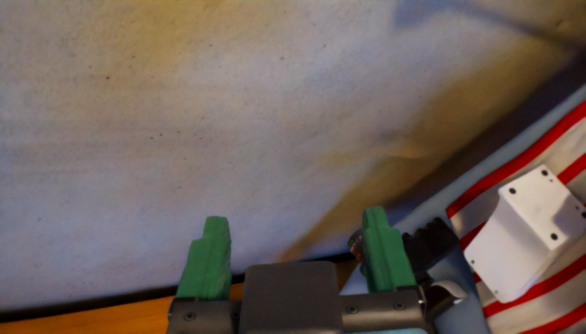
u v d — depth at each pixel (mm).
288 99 473
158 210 603
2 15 265
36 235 546
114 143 436
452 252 589
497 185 531
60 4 277
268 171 611
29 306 779
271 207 734
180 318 174
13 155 393
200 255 224
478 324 557
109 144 434
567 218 426
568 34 547
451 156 818
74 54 319
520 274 468
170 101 410
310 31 389
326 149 611
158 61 359
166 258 784
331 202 813
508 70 584
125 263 740
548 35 532
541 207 435
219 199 638
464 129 721
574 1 478
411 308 170
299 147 579
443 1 409
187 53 363
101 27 307
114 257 700
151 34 331
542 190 449
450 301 565
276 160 590
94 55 328
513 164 513
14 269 614
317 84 466
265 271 162
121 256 706
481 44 501
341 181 737
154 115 420
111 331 836
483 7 437
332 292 150
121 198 539
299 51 409
